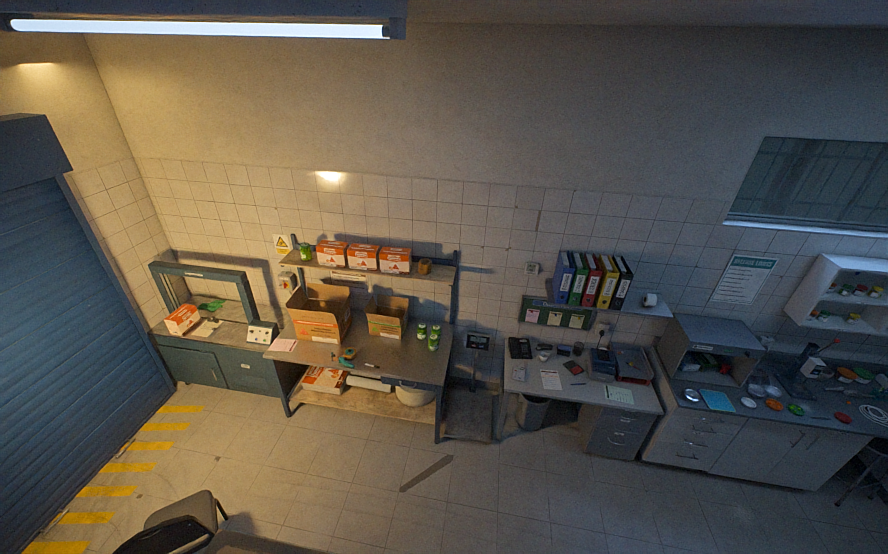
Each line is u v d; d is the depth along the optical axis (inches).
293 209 124.85
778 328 116.03
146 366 136.41
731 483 122.66
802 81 83.31
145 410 137.79
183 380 147.64
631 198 103.30
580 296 109.11
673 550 106.11
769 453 111.86
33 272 100.25
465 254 122.12
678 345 111.45
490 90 95.47
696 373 115.24
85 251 112.82
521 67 91.57
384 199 116.90
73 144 107.38
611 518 112.97
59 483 111.02
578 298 109.59
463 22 85.88
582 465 126.98
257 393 144.45
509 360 127.61
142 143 121.99
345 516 112.13
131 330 129.30
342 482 120.69
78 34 105.54
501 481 121.87
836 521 113.38
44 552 102.99
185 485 119.00
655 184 100.31
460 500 116.61
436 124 102.27
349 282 136.88
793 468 113.36
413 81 97.59
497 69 92.72
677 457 120.01
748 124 89.38
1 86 90.66
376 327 129.08
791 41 80.09
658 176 99.11
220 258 142.30
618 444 120.57
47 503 108.40
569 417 143.16
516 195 108.69
